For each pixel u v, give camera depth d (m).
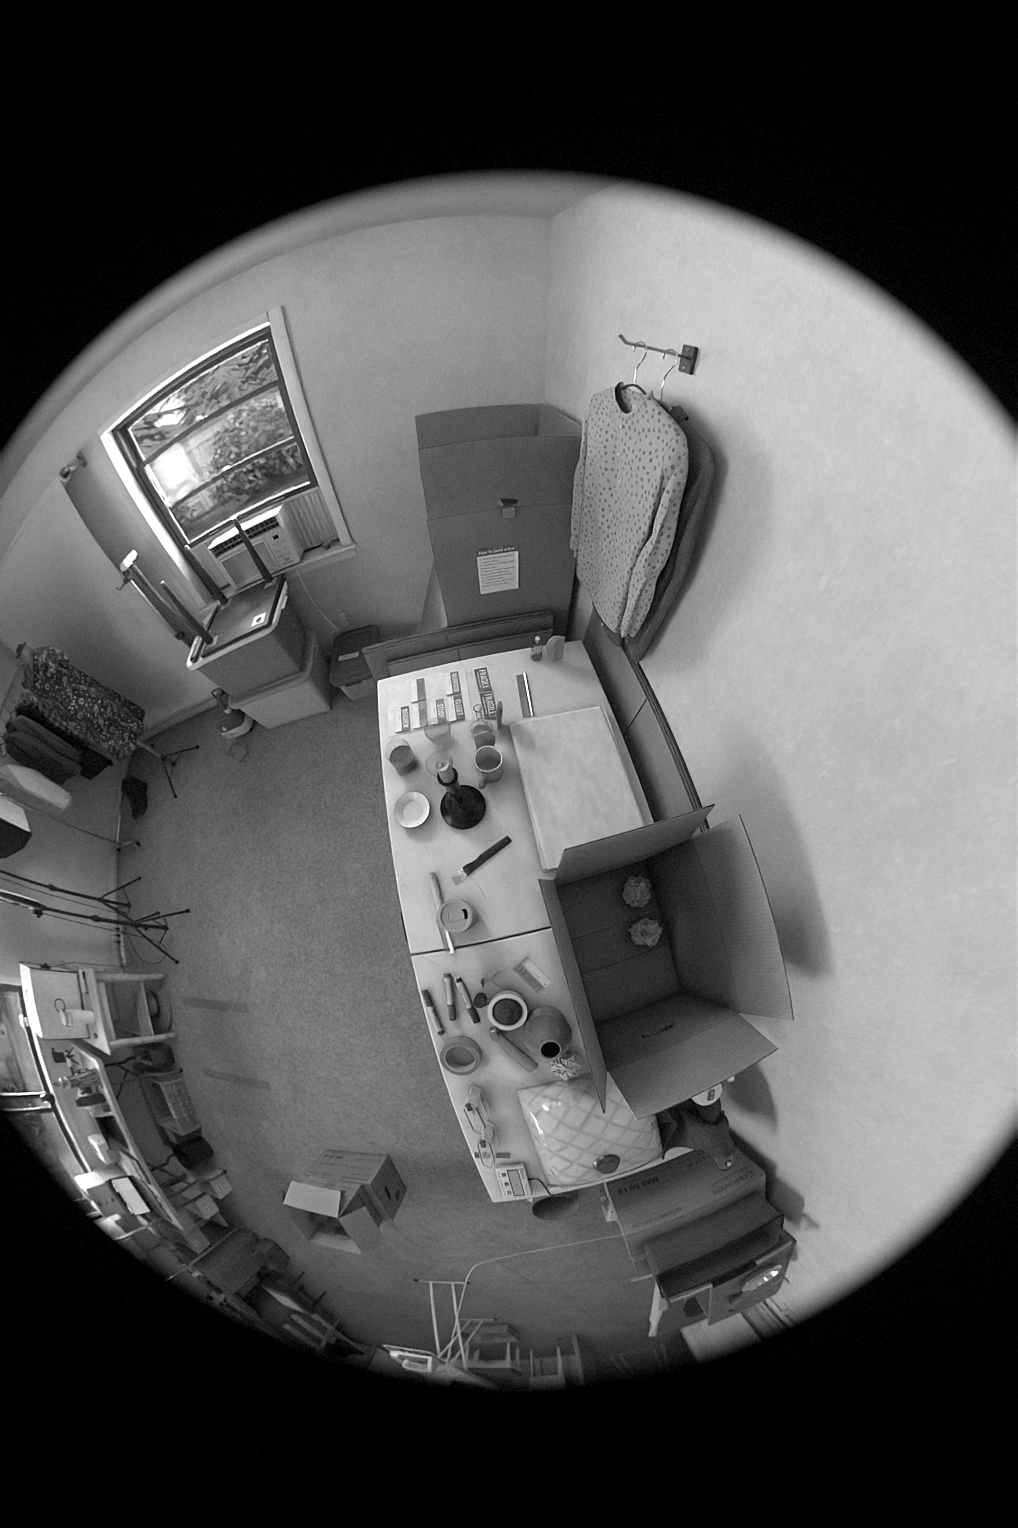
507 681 1.167
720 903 0.598
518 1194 0.543
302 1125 1.080
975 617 0.123
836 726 0.411
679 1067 0.453
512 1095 0.711
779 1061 0.551
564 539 1.088
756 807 0.661
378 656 1.363
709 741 0.795
